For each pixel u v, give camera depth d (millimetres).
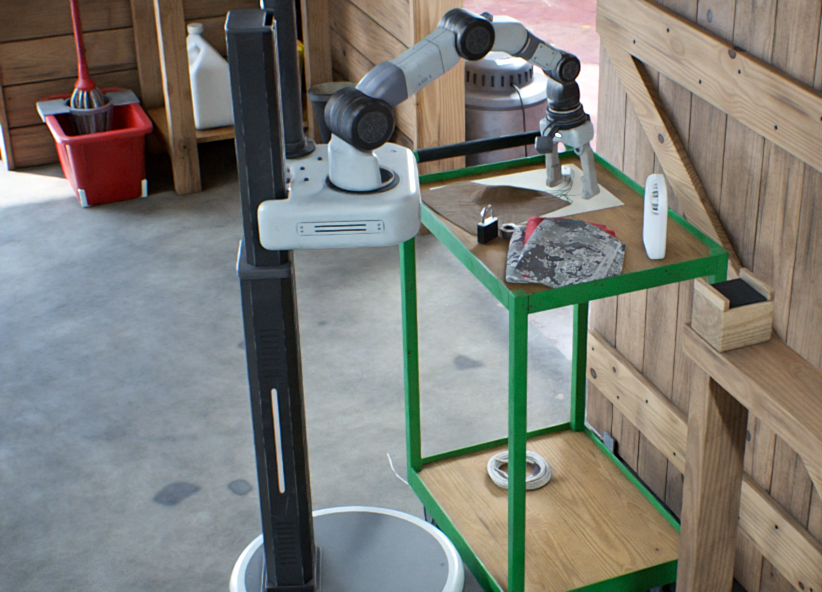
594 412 3573
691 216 2932
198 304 4139
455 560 2856
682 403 3165
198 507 3328
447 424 3632
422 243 4486
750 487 2937
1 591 3070
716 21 2745
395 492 3386
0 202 4698
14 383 3769
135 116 4737
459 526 3014
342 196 2391
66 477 3420
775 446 2863
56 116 4842
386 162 2512
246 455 3506
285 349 2516
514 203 2816
